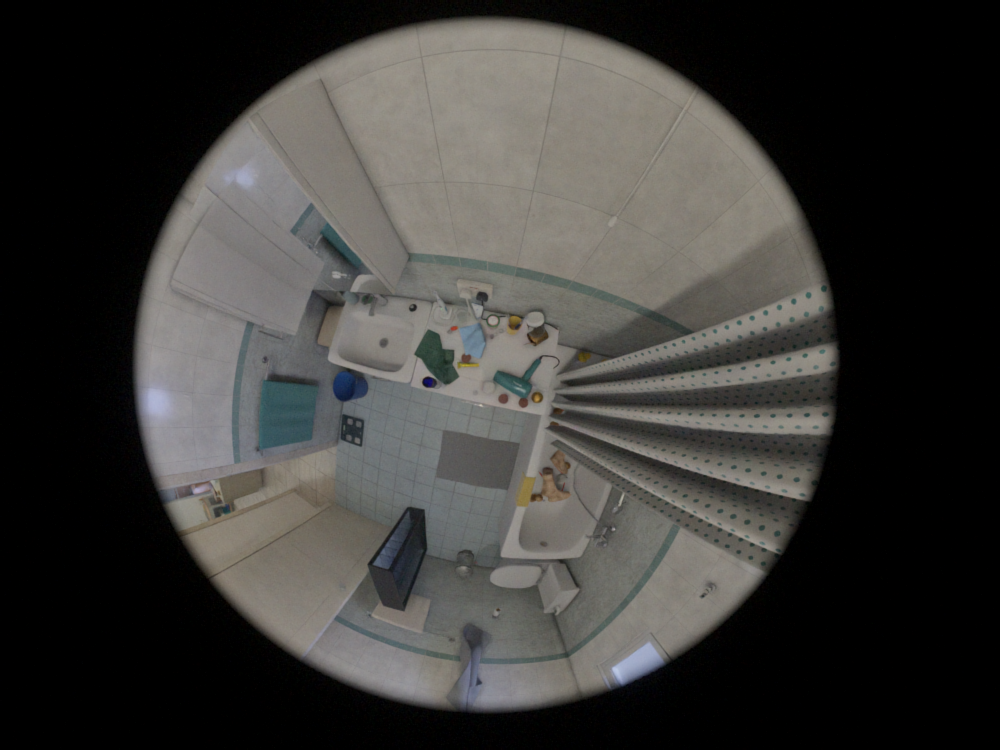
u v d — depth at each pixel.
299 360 1.138
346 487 1.651
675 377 0.329
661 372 0.501
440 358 0.976
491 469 1.694
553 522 1.421
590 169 0.222
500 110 0.143
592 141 0.161
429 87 0.092
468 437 1.736
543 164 0.244
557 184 0.283
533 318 0.853
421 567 1.308
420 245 0.580
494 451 1.719
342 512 1.508
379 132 0.174
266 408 0.785
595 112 0.103
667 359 0.410
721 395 0.246
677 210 0.205
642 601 0.311
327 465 1.684
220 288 0.254
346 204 0.283
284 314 0.633
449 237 0.526
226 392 0.501
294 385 1.042
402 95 0.100
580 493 1.408
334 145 0.152
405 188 0.342
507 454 1.713
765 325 0.107
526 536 1.256
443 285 0.848
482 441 1.730
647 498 0.372
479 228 0.470
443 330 1.019
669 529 0.503
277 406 0.886
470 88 0.100
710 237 0.203
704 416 0.225
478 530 1.598
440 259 0.650
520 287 0.739
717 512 0.118
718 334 0.221
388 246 0.506
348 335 1.090
